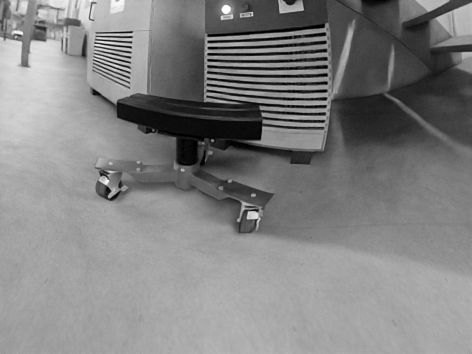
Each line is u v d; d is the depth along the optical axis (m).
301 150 0.302
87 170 0.235
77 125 0.460
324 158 0.269
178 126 0.254
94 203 0.125
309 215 0.081
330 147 0.311
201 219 0.141
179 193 0.228
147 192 0.217
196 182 0.216
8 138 0.155
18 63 1.006
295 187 0.195
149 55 0.589
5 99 0.352
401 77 0.454
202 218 0.144
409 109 0.204
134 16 0.693
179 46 0.722
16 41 2.812
